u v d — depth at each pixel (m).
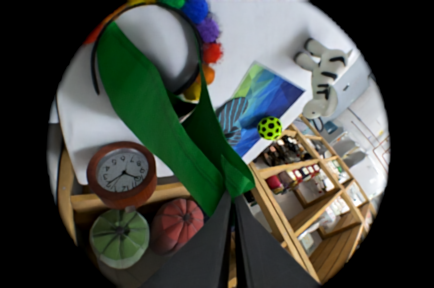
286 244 0.568
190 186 0.094
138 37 0.152
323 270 0.748
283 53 0.247
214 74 0.212
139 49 0.163
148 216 0.652
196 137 0.181
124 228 0.378
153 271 0.637
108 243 0.336
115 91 0.169
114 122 0.227
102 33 0.119
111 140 0.252
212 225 0.055
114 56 0.150
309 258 1.065
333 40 0.257
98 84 0.172
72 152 0.233
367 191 2.383
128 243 0.360
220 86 0.256
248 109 0.336
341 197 1.269
